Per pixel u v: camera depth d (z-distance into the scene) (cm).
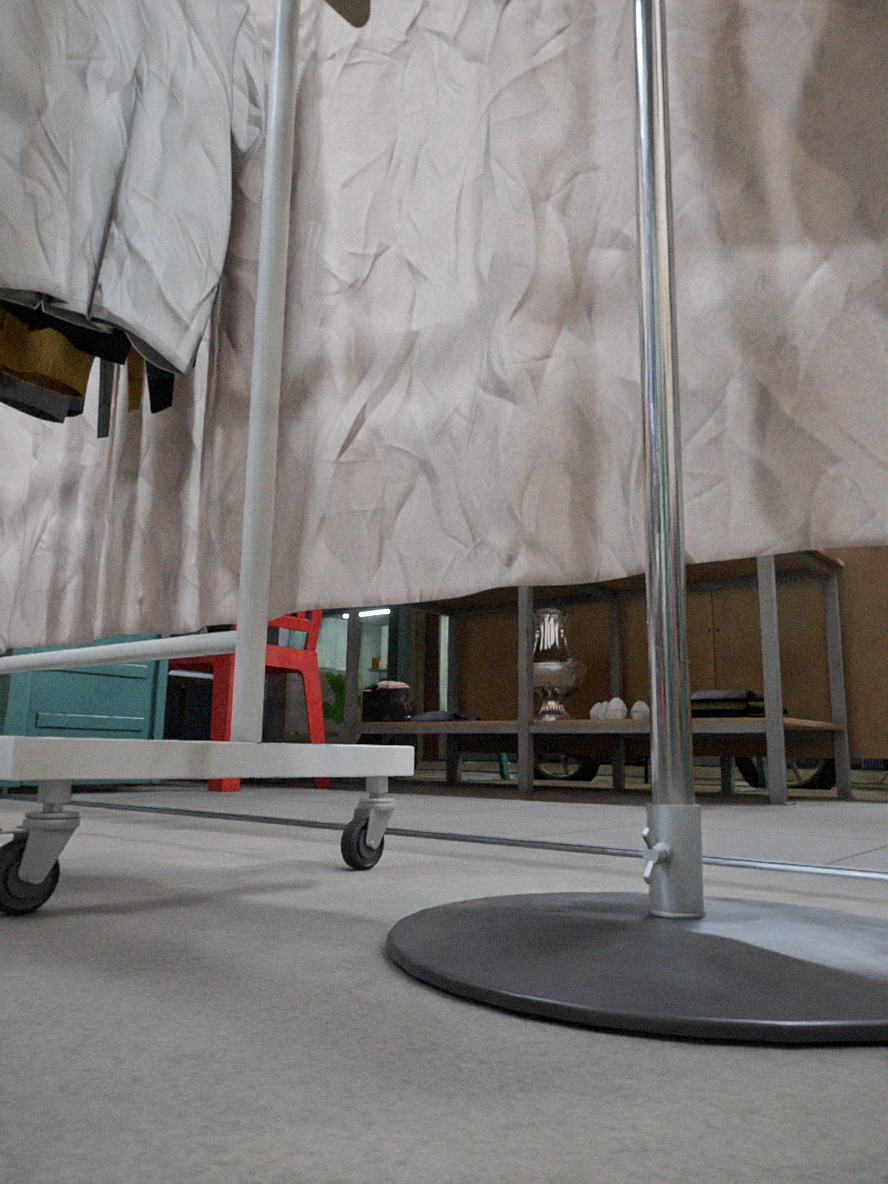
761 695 265.8
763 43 91.6
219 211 128.2
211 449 140.1
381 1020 37.7
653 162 59.8
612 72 105.6
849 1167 24.8
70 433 173.2
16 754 60.0
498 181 109.7
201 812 156.5
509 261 106.4
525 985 39.5
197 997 40.8
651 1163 24.9
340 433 120.0
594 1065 32.7
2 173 103.3
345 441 119.6
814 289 84.6
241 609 78.1
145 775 67.5
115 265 113.1
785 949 44.1
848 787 268.0
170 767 69.2
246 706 76.3
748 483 85.0
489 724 285.3
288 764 78.6
